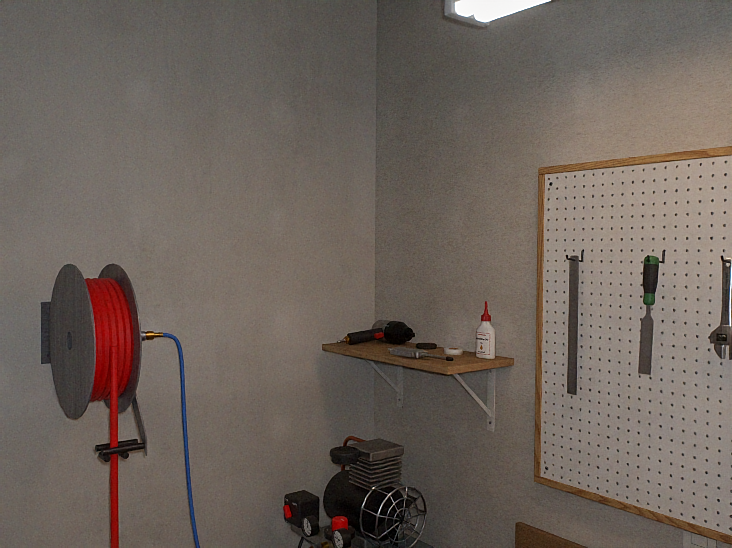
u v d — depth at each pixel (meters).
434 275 2.114
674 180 1.499
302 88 2.141
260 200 2.062
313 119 2.169
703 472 1.459
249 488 2.066
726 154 1.409
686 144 1.503
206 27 1.942
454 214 2.045
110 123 1.788
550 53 1.774
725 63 1.437
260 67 2.050
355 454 1.864
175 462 1.922
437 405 2.112
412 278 2.191
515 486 1.882
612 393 1.622
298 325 2.156
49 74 1.695
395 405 2.264
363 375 2.319
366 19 2.285
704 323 1.453
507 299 1.894
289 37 2.107
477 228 1.976
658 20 1.548
